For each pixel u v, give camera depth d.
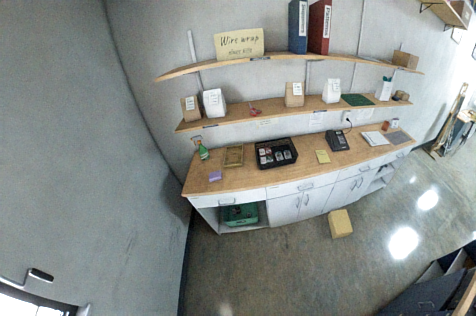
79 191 0.307
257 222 1.430
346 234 1.271
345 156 1.064
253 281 1.035
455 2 0.522
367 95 1.116
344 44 0.895
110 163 0.532
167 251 0.875
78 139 0.333
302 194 1.088
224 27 0.714
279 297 0.922
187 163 1.239
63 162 0.245
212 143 1.173
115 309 0.263
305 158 1.075
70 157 0.283
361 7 0.736
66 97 0.263
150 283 0.572
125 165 0.654
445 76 1.257
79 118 0.341
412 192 1.546
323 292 0.917
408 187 1.629
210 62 0.645
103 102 0.496
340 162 1.019
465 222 0.895
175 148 1.115
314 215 1.440
